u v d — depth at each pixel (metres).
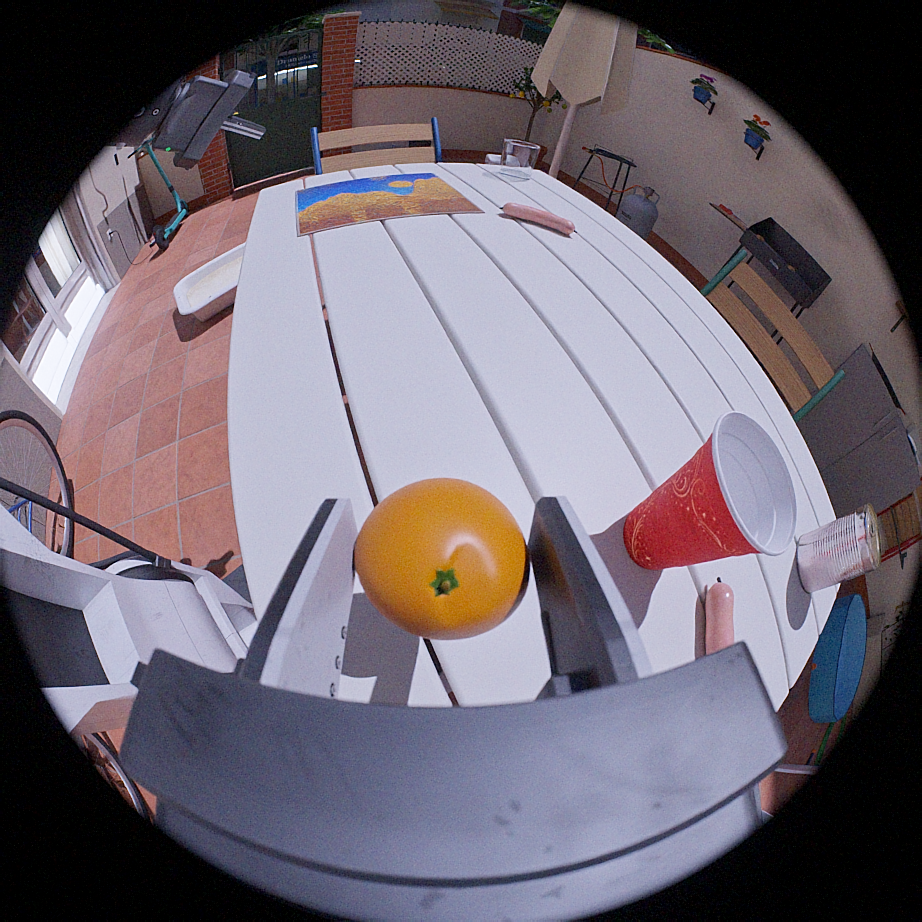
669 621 0.188
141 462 0.863
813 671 0.726
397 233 0.350
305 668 0.051
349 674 0.156
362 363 0.249
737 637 0.183
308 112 1.659
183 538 0.794
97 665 0.099
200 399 1.009
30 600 0.058
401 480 0.211
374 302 0.283
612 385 0.274
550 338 0.289
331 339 1.192
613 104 0.587
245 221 1.685
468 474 0.219
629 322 0.326
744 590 0.203
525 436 0.238
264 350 0.245
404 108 1.953
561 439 0.241
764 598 0.200
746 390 0.322
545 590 0.079
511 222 0.404
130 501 0.795
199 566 0.770
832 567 0.166
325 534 0.075
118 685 0.084
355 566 0.093
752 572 0.211
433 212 0.387
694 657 0.176
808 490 0.270
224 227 1.654
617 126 1.717
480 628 0.076
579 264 0.370
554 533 0.077
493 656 0.171
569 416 0.251
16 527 0.054
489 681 0.164
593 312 0.321
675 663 0.174
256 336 0.251
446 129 2.334
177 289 1.092
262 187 2.074
